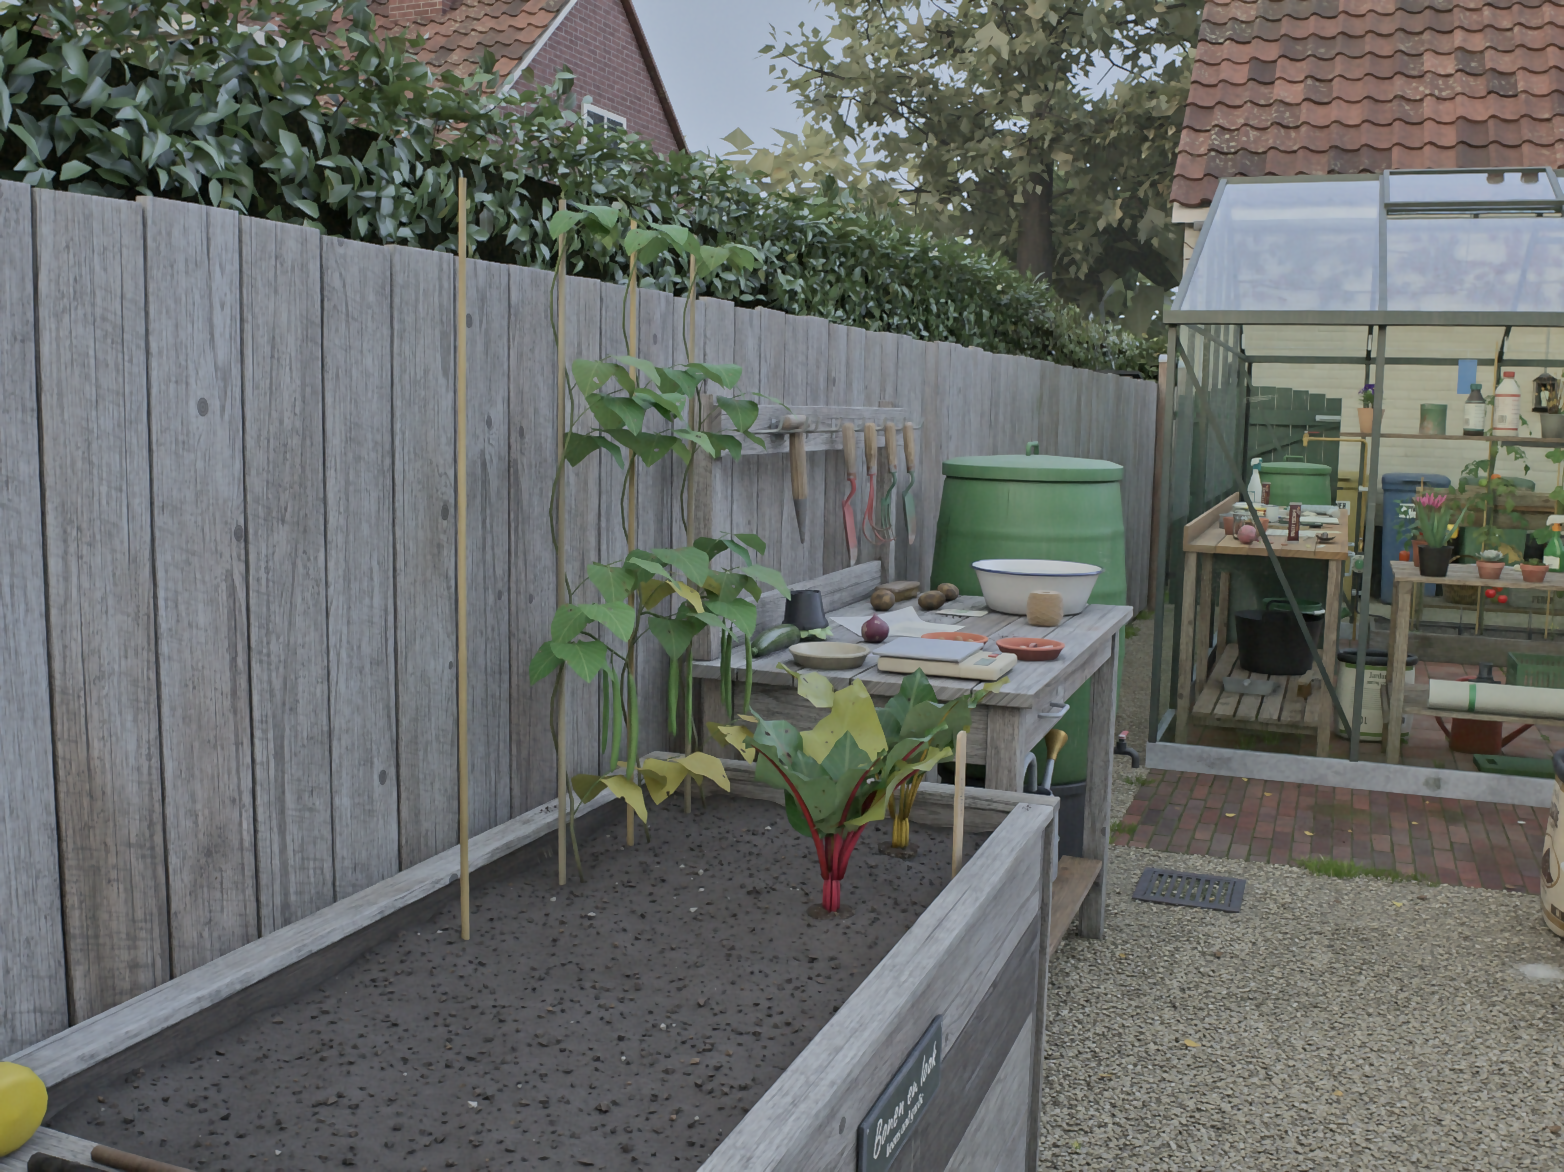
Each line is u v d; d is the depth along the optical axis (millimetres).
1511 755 5886
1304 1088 2915
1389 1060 3050
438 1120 1424
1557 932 3773
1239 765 5473
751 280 7346
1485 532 8122
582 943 1902
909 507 3791
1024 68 24583
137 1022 1490
